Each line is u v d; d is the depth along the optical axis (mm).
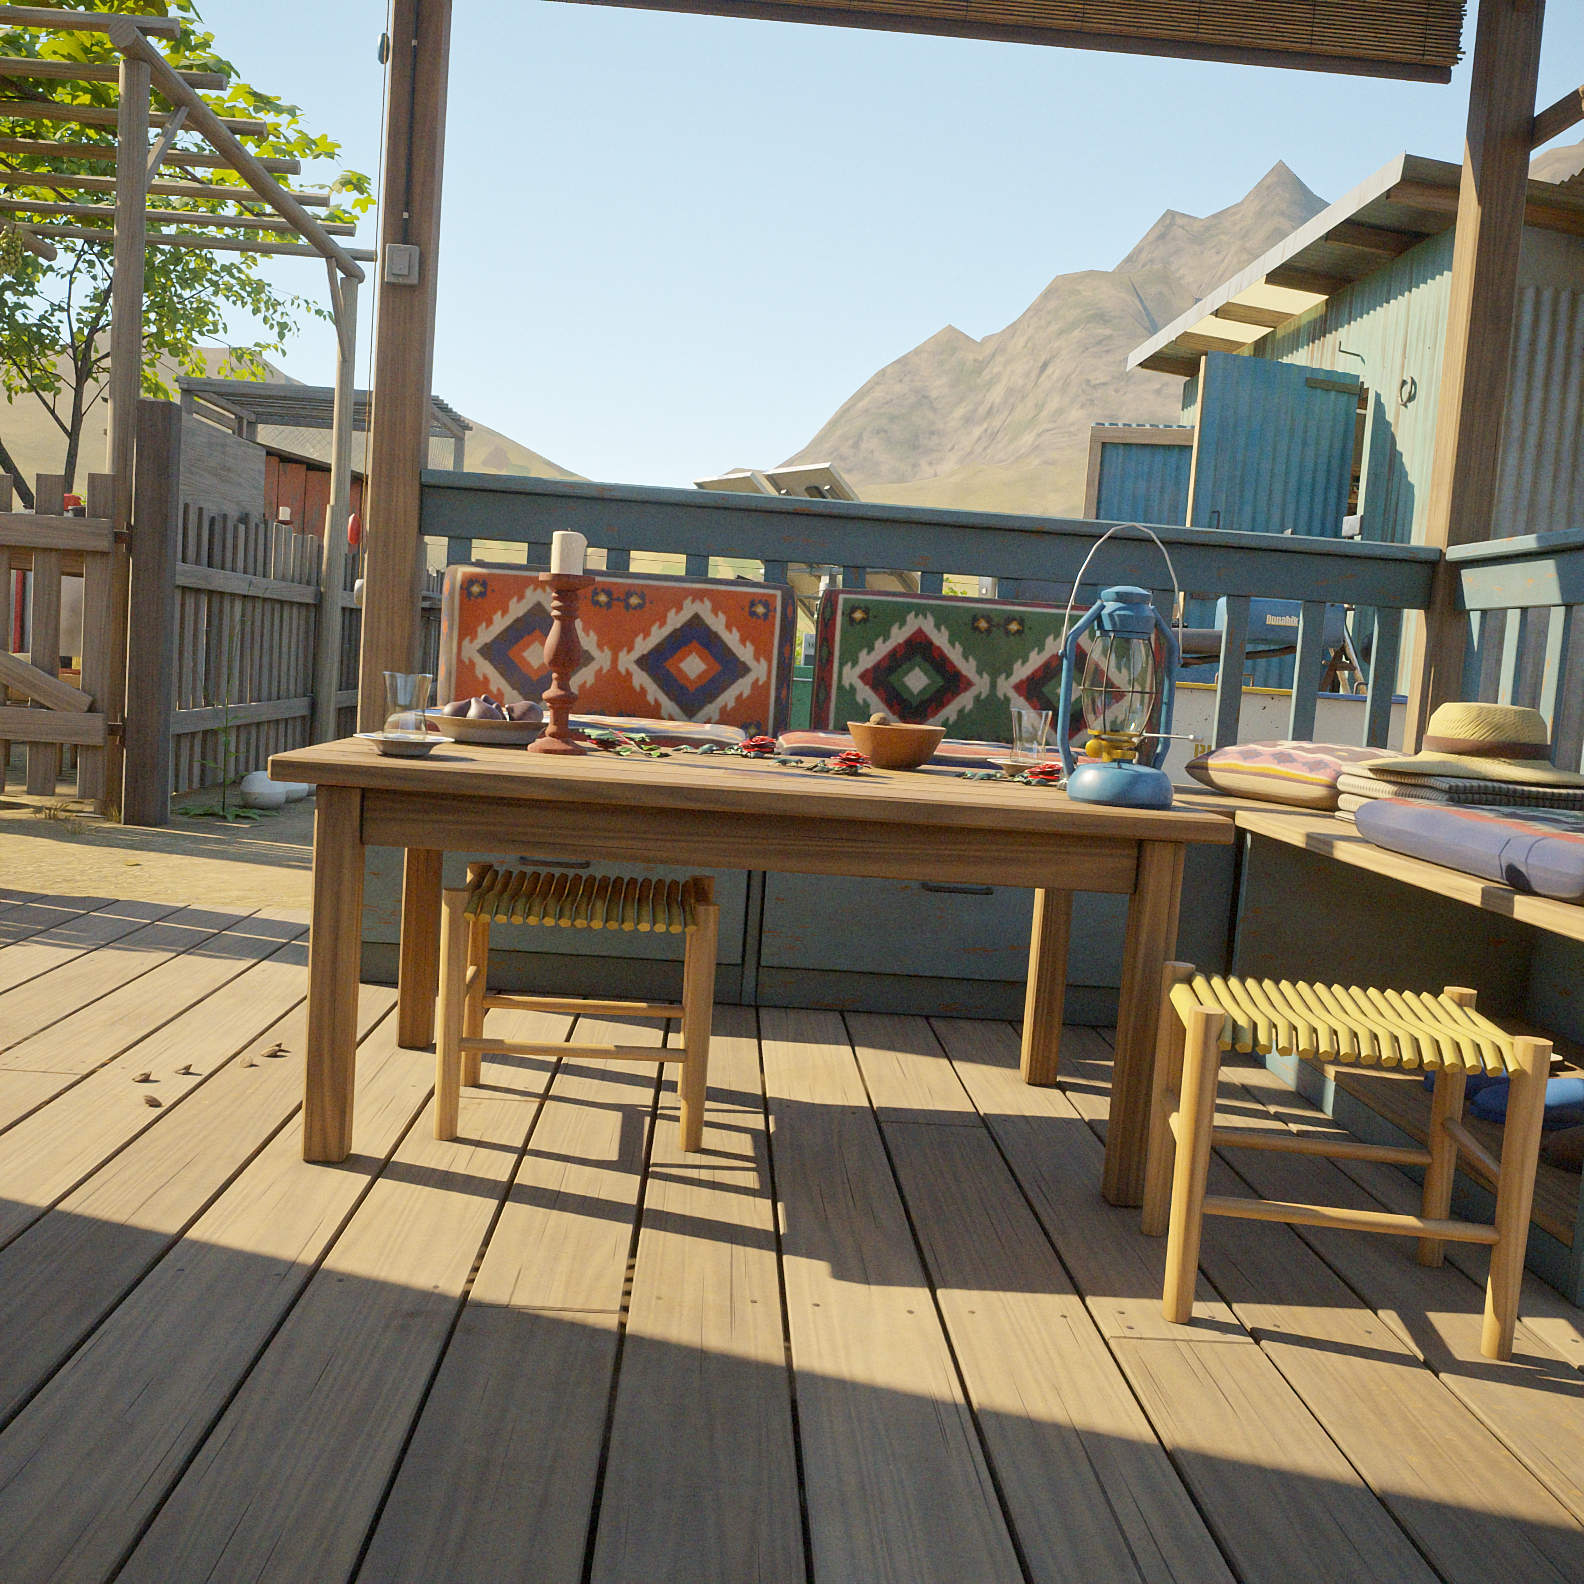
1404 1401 1360
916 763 2185
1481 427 3240
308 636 6493
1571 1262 1614
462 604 3092
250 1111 1938
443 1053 1872
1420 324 6740
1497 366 3230
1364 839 2309
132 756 4478
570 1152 1871
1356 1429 1301
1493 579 3107
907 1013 2738
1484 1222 1801
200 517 5094
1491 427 3241
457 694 3109
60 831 4270
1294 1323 1514
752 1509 1115
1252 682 4772
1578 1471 1253
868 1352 1386
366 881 2657
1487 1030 1553
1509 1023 2676
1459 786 2269
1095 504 9049
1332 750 2870
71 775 5687
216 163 5746
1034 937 2332
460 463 10132
